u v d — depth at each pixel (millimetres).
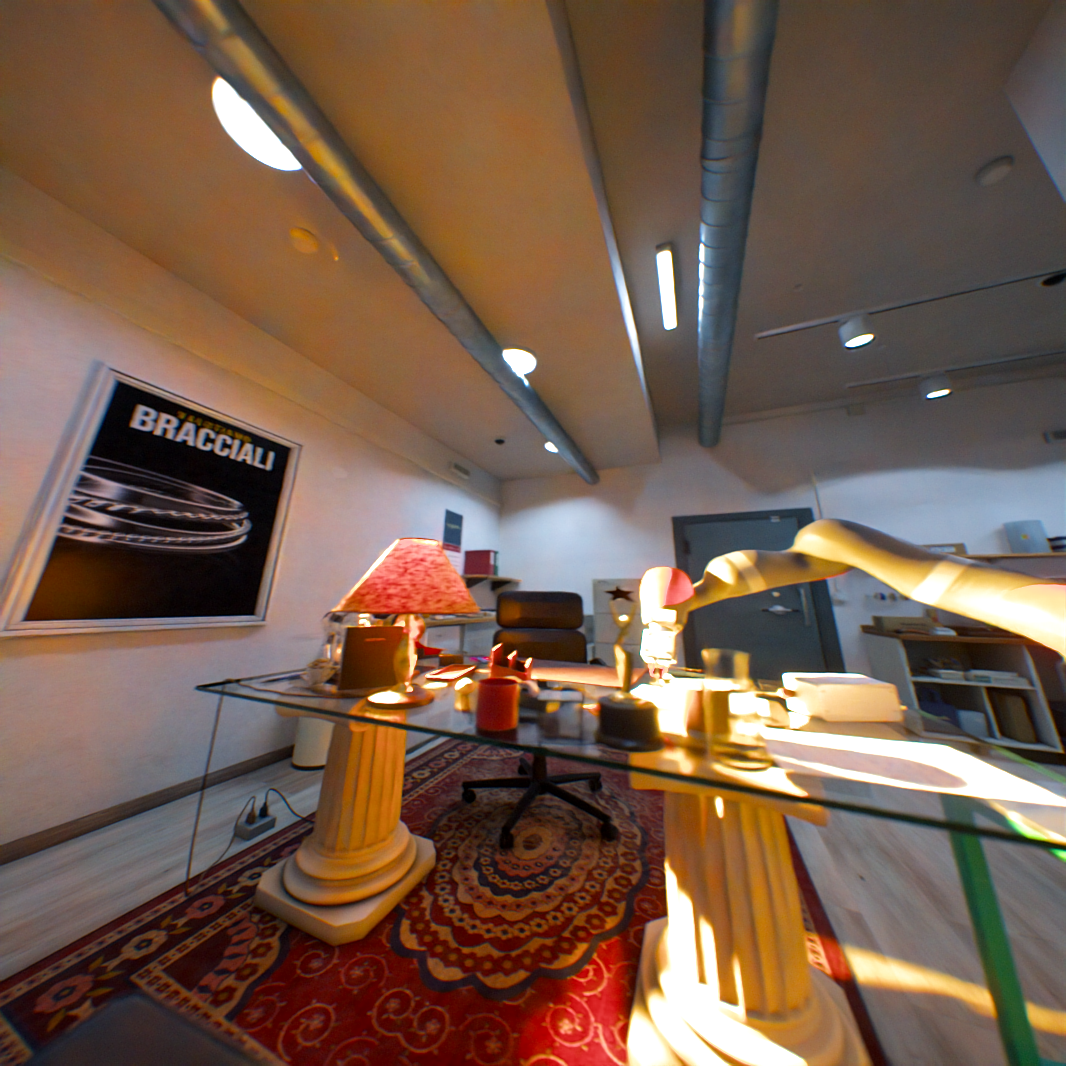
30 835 1223
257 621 1902
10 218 1316
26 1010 759
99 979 823
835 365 2970
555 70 1051
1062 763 2090
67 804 1304
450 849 1272
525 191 1362
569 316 1953
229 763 1752
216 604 1759
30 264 1328
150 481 1585
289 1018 753
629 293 2315
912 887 1141
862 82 1367
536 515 4353
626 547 3841
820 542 862
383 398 2779
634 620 3028
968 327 2546
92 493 1426
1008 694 2241
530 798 1438
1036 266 2086
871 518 3107
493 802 1575
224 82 1066
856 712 792
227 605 1800
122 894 1063
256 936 934
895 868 1223
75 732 1336
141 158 1279
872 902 1081
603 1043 719
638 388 2594
